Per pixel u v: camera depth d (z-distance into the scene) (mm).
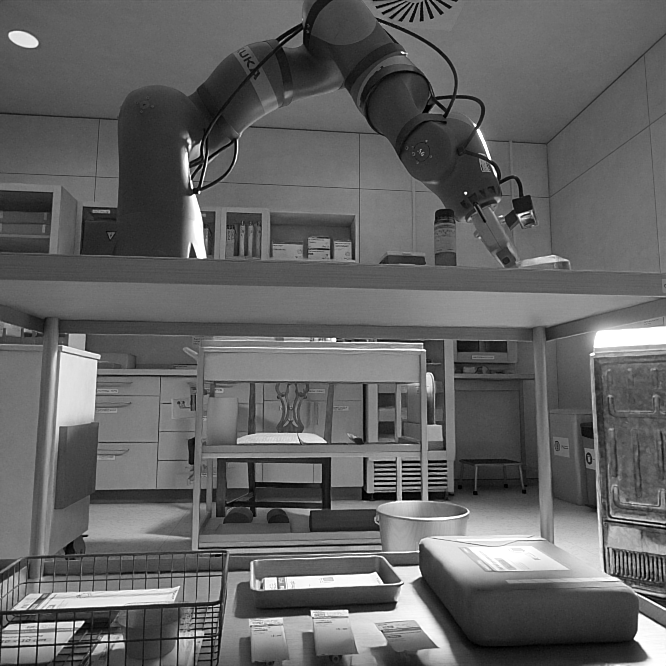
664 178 3459
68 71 3906
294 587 1162
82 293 1016
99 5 3245
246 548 2070
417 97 1029
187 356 4400
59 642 878
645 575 1926
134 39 3556
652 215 3565
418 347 2249
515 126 4677
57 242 3730
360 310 1200
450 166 957
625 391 2013
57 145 4490
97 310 1213
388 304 1122
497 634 901
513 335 1487
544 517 1394
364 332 1443
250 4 3237
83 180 4479
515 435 4618
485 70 3880
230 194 4600
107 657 806
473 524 3140
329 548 2102
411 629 910
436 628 983
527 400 4667
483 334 1478
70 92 4176
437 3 3211
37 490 1266
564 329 1396
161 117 1054
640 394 1980
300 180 4681
